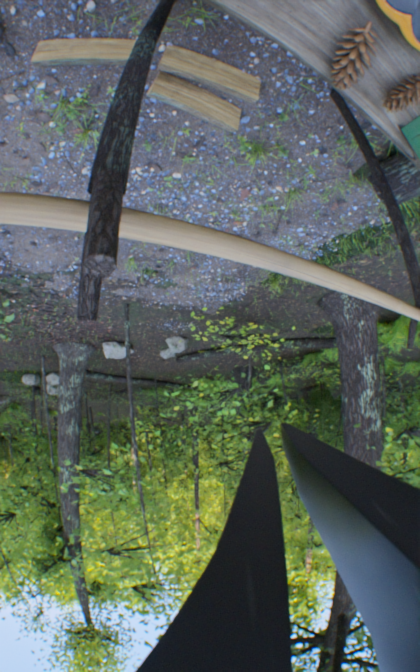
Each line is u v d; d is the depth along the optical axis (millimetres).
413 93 198
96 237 124
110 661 2951
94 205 137
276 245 1945
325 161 1070
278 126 848
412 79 190
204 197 1394
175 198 1378
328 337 5301
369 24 124
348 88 225
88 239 126
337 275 307
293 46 193
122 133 188
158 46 523
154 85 635
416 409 2500
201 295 3008
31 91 571
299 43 186
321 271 291
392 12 98
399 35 133
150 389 9378
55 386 7229
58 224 167
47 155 924
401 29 113
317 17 143
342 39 166
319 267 289
